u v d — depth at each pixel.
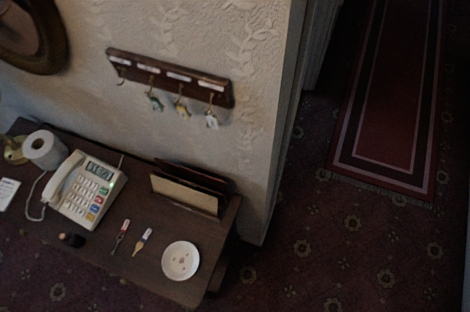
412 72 2.186
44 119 1.157
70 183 0.996
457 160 1.864
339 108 2.068
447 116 2.013
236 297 1.558
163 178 0.908
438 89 2.110
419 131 1.960
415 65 2.215
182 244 0.914
